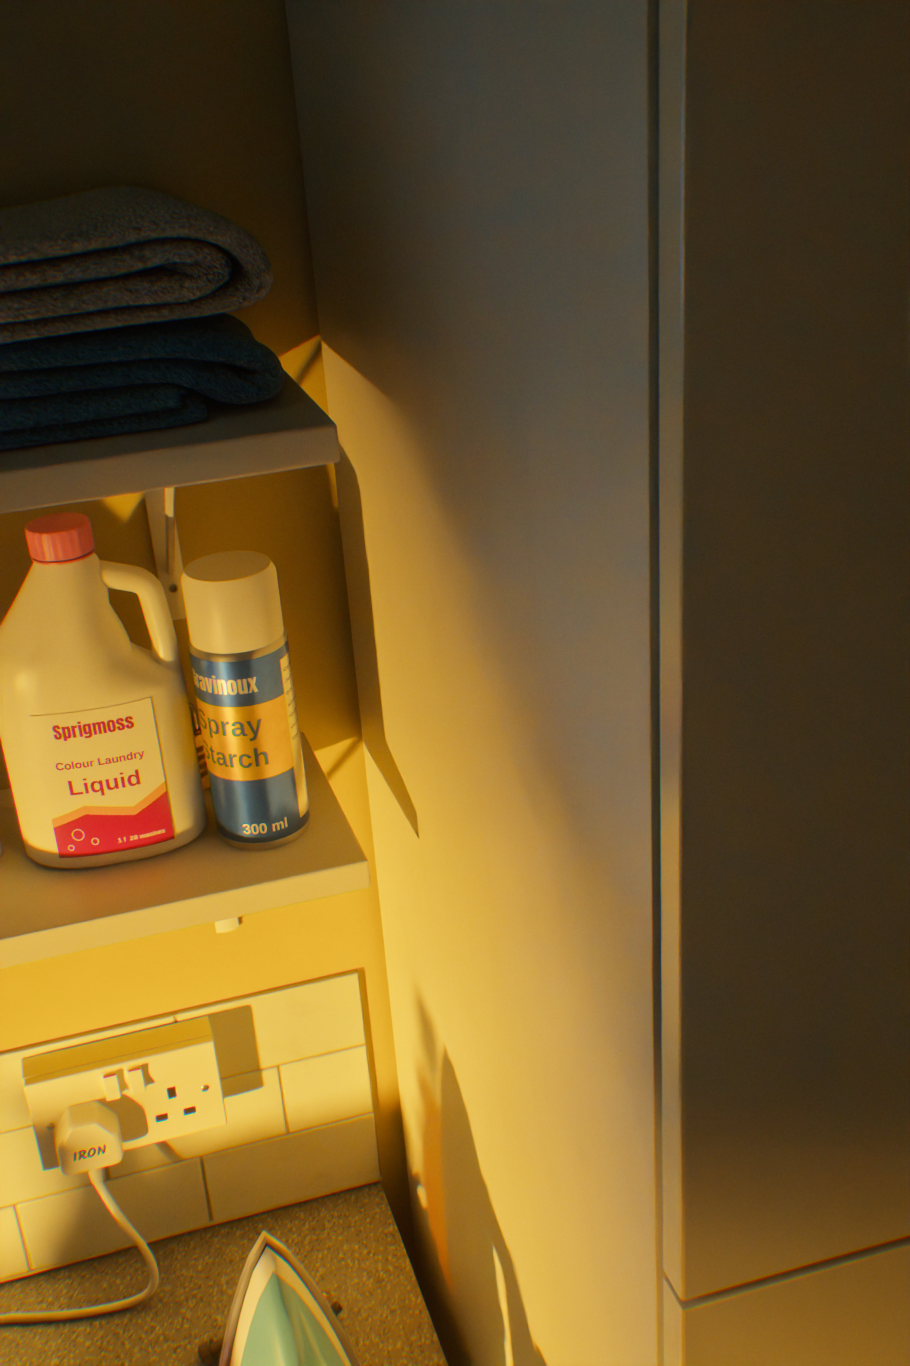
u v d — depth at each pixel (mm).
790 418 489
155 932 930
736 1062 601
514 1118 881
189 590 905
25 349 774
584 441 560
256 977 1207
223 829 979
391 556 915
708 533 498
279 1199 1300
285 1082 1250
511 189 586
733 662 522
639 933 605
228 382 806
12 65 894
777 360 479
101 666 912
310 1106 1268
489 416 668
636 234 481
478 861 847
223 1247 1270
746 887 565
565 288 550
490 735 770
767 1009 594
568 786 659
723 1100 608
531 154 558
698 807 543
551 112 531
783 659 527
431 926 1012
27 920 919
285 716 946
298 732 967
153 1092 1174
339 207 873
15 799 958
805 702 537
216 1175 1270
